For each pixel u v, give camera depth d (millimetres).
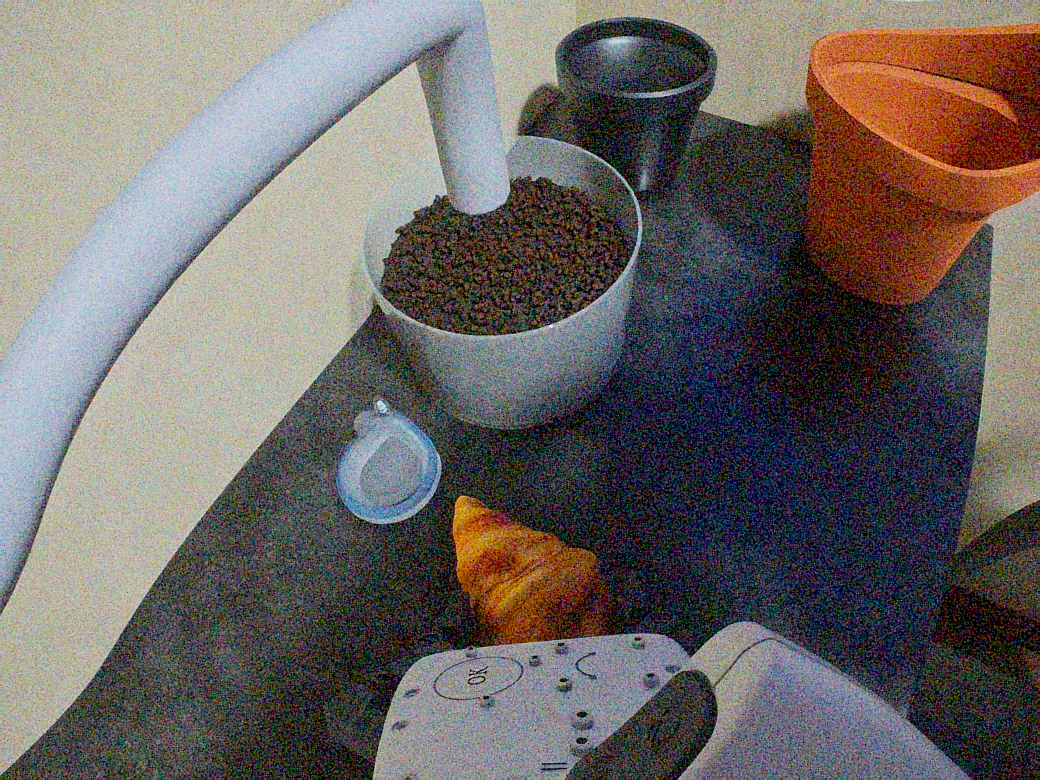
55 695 319
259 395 403
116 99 234
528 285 359
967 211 310
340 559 368
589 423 401
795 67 494
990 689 815
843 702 78
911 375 397
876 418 383
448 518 375
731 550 349
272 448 414
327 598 356
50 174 222
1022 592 862
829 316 429
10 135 206
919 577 325
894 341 412
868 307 430
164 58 246
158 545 369
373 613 349
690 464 379
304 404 430
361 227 428
